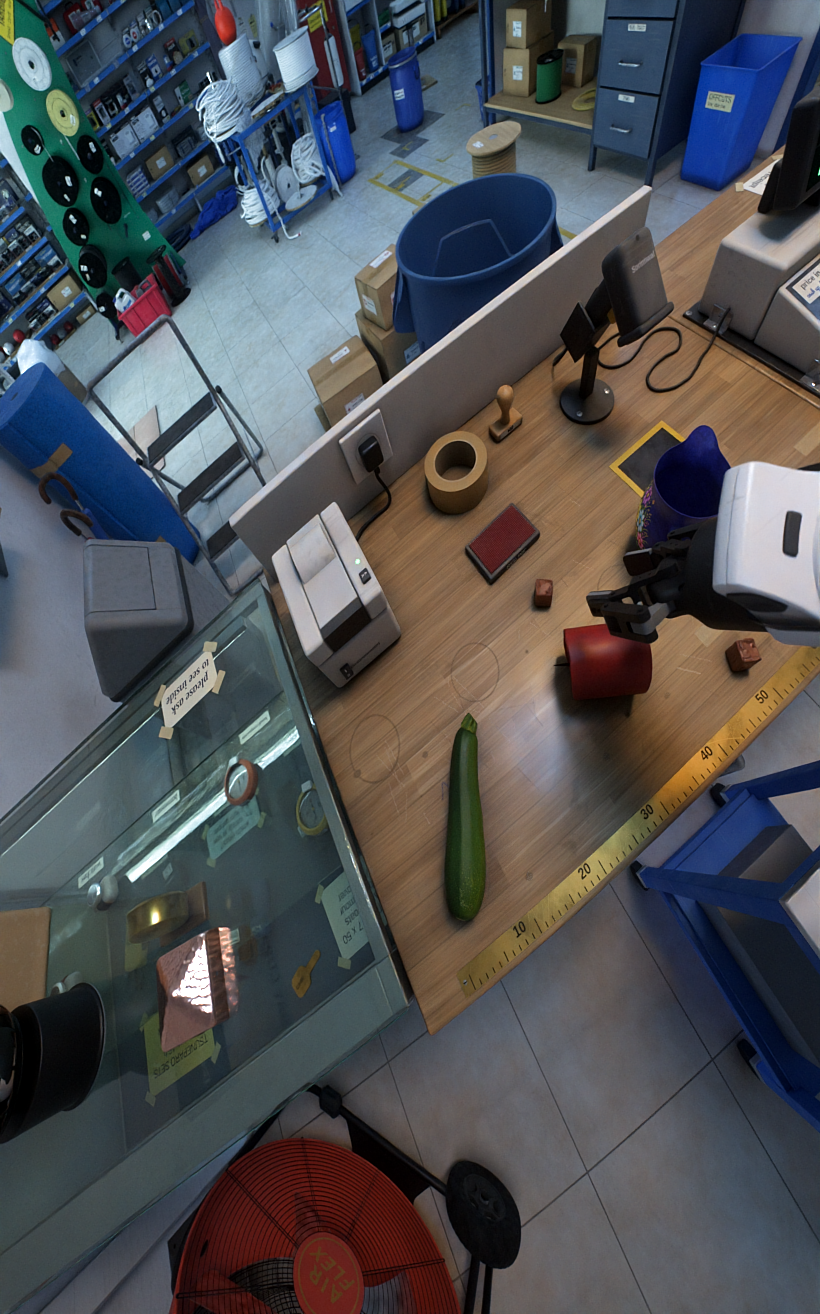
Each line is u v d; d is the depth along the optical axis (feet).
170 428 5.671
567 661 1.665
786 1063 2.423
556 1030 3.415
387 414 2.037
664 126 6.822
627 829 1.394
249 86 10.671
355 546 1.741
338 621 1.623
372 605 1.652
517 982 3.646
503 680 1.745
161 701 2.190
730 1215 2.655
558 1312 2.738
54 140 10.201
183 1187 2.950
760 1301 2.455
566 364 2.320
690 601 0.918
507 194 4.510
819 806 3.372
